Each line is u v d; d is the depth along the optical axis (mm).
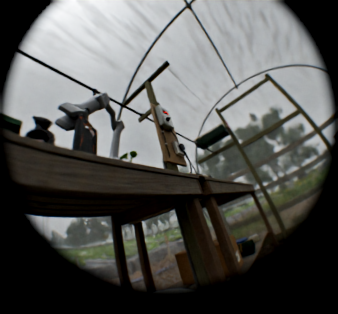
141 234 916
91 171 305
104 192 301
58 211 580
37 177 217
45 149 250
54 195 425
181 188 530
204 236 515
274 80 2136
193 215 571
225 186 916
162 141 841
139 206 818
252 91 2326
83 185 274
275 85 2105
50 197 432
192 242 611
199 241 518
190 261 593
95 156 330
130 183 368
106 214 830
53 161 253
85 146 511
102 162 337
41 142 250
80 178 277
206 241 504
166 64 1224
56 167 252
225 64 2044
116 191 325
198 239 523
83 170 292
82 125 528
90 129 588
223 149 2287
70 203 521
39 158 236
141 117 1246
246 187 1385
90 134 574
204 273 526
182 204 708
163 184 466
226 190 889
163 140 857
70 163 278
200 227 537
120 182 347
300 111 1784
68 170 267
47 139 356
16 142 214
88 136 551
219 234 631
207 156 2414
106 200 589
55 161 256
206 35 1642
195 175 669
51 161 250
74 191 256
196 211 569
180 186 533
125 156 585
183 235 661
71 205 545
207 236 516
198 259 566
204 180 740
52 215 620
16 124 289
